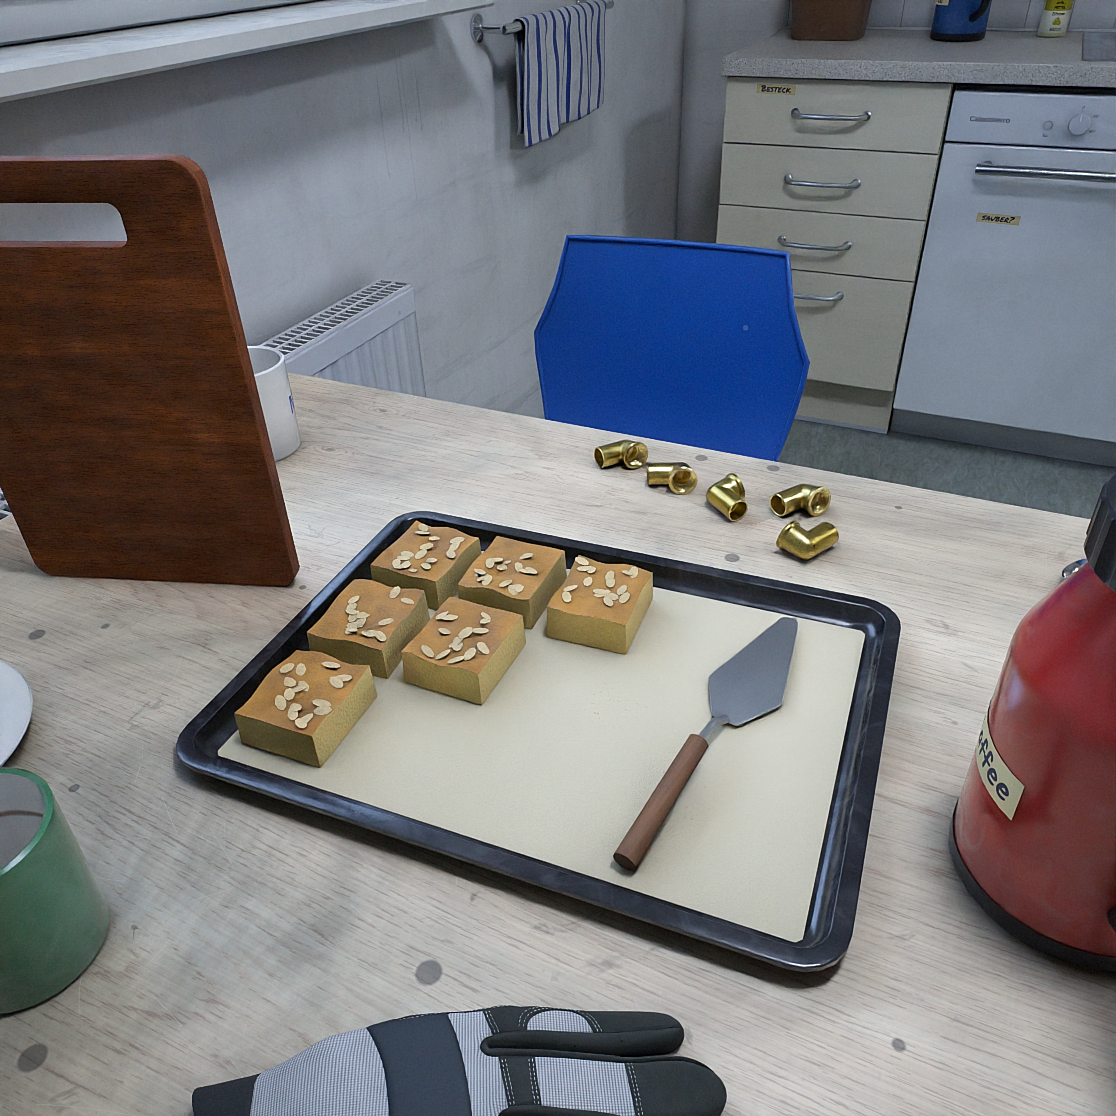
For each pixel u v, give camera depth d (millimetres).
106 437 689
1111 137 1890
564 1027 428
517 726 612
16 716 616
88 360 652
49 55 874
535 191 2045
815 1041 440
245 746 606
